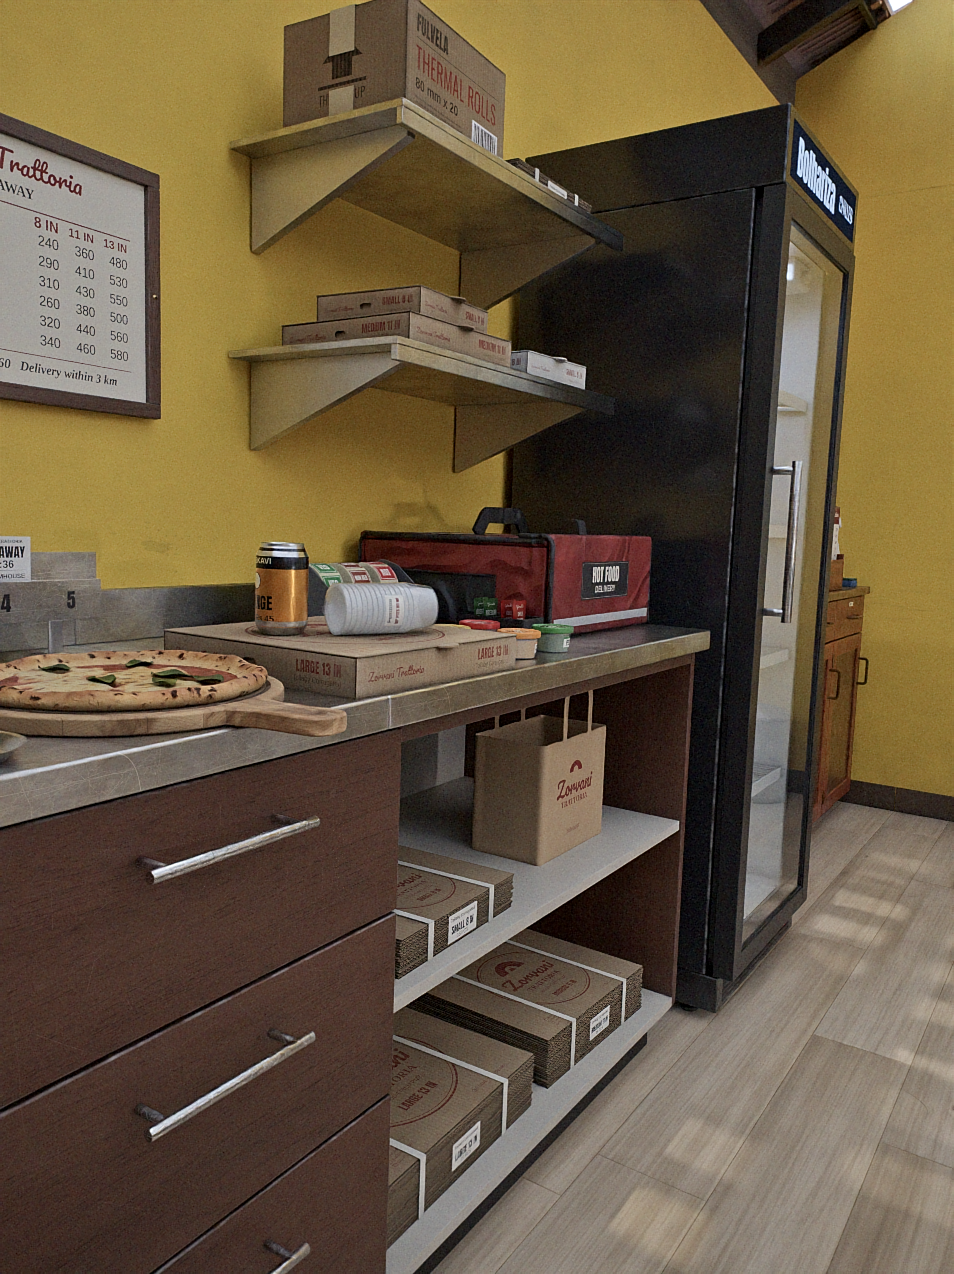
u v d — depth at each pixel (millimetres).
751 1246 1528
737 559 2090
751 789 2145
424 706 1169
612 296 2193
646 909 2077
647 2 2808
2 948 752
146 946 866
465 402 2125
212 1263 971
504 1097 1571
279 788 987
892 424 3849
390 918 1165
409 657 1154
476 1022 1791
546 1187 1640
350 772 1078
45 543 1396
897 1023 2235
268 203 1628
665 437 2147
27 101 1322
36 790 753
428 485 2142
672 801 2027
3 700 880
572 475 2279
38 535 1386
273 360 1646
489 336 1665
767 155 1988
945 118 3680
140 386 1488
